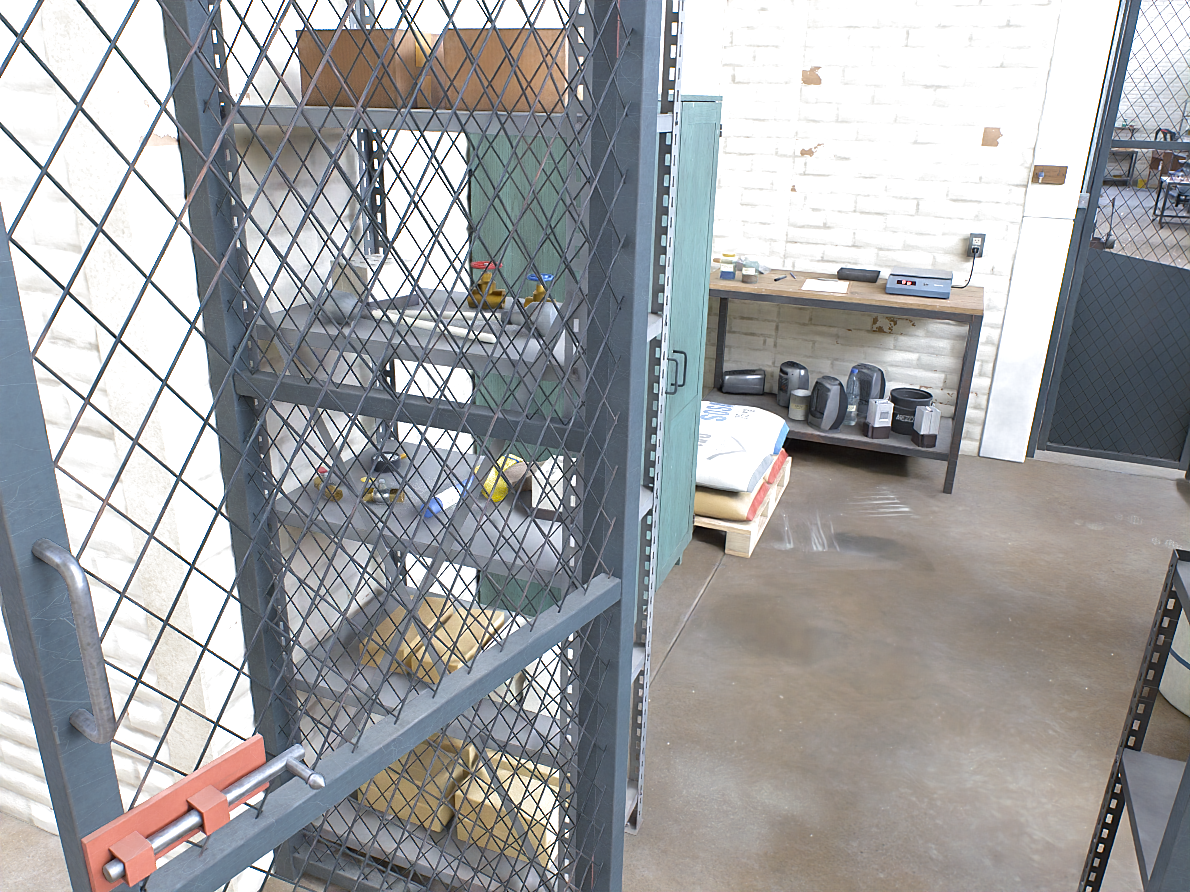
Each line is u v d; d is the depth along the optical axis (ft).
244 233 5.295
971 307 12.994
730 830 7.410
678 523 10.812
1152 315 14.204
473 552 5.443
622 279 4.039
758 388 16.015
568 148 4.195
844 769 8.118
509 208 7.840
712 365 16.725
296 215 5.984
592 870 5.487
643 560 6.665
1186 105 61.665
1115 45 13.107
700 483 11.820
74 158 4.802
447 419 4.928
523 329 5.505
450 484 6.383
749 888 6.868
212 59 4.915
